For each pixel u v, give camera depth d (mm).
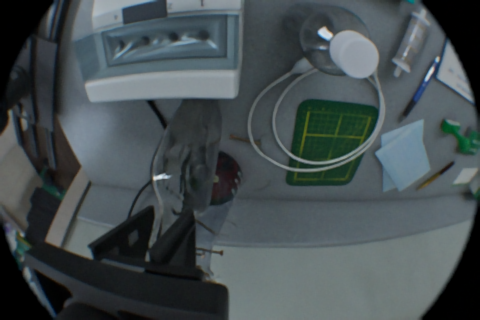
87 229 378
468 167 333
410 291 272
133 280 64
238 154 354
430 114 259
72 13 177
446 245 326
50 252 65
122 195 428
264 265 354
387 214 398
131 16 128
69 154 1697
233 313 289
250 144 338
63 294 70
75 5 169
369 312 264
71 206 399
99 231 379
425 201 414
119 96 174
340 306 285
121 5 139
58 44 190
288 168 362
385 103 263
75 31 199
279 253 371
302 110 287
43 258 58
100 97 174
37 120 279
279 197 429
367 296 289
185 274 79
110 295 53
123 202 416
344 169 362
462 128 259
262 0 189
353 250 365
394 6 159
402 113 269
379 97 253
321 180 385
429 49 183
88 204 402
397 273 311
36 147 349
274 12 199
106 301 53
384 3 161
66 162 1788
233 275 340
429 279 277
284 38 221
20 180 1495
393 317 241
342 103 272
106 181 433
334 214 407
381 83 242
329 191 411
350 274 329
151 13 129
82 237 362
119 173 409
